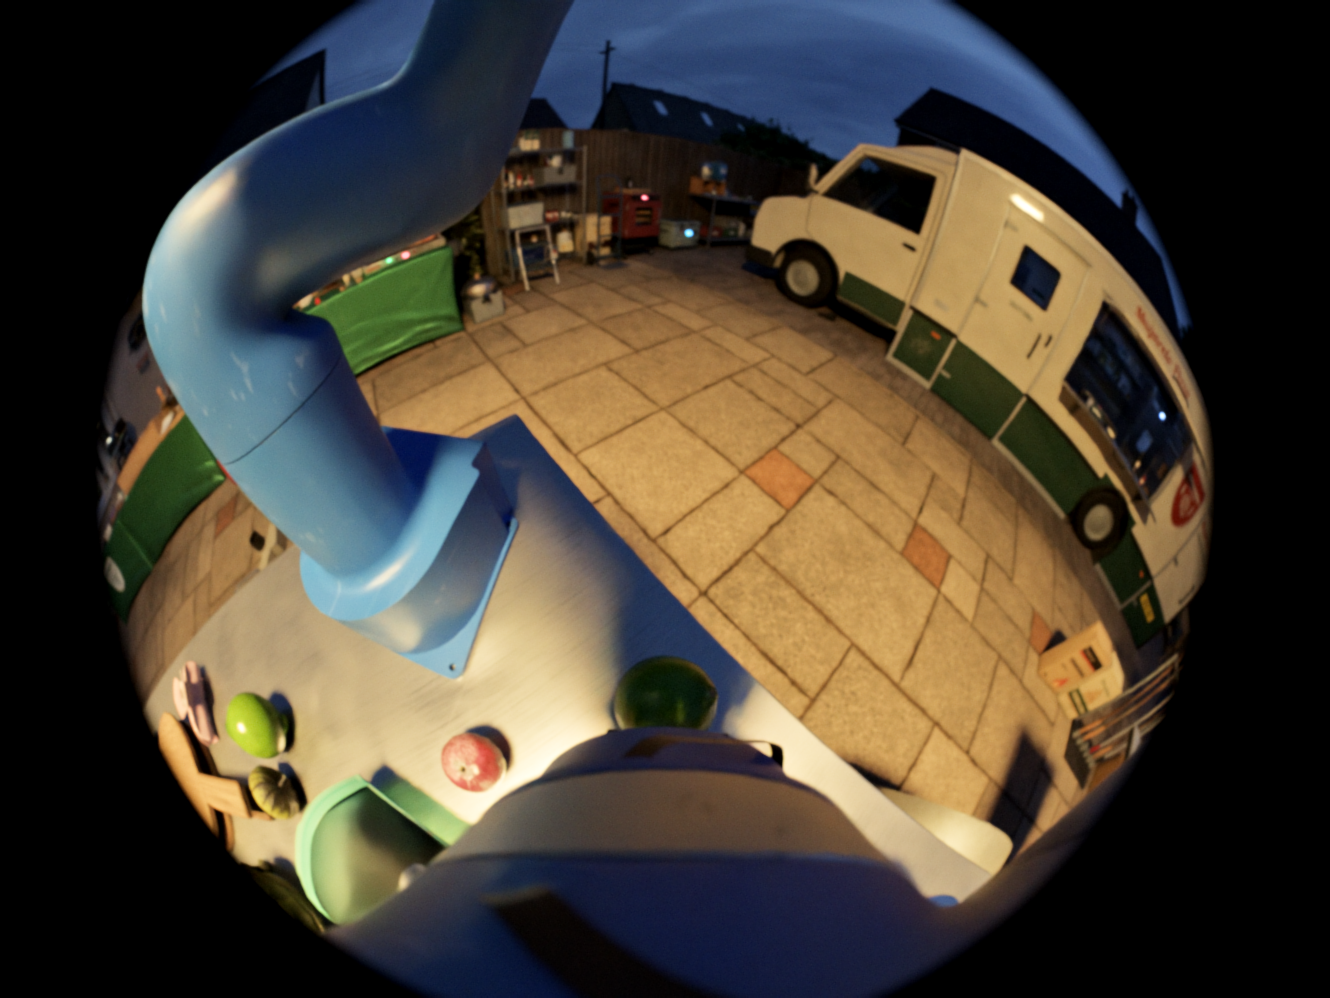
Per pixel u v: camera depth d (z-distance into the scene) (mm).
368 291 1670
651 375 2139
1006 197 986
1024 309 1410
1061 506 1647
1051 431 1588
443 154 63
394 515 141
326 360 86
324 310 1473
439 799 121
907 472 1790
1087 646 571
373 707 147
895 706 952
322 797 65
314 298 1574
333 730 125
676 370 2200
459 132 59
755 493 1588
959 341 2088
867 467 1776
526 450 303
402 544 148
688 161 3786
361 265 83
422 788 122
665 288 3240
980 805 533
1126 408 1166
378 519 130
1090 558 1383
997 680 934
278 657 139
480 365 2132
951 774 699
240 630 134
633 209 3370
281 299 56
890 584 1305
